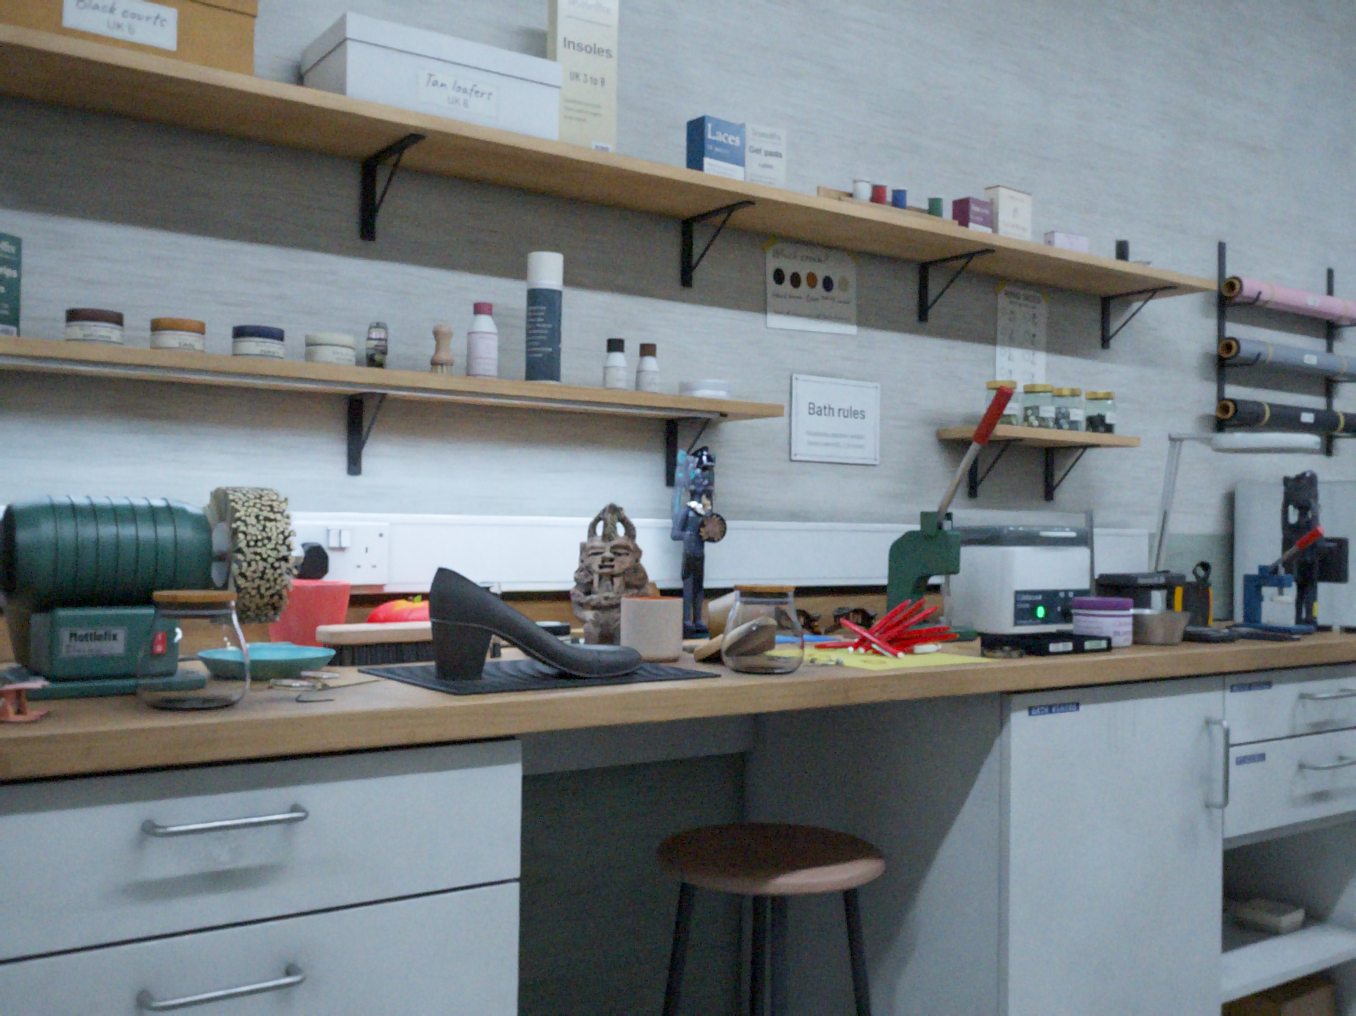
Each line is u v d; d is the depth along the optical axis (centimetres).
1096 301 279.7
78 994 109.0
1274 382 319.5
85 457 163.3
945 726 186.0
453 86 172.1
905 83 246.9
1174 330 295.8
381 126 168.1
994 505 260.6
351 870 122.8
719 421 218.0
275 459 177.2
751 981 196.8
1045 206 270.2
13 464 158.6
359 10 184.5
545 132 179.9
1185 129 298.8
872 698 158.8
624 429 209.8
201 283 171.7
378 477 185.7
